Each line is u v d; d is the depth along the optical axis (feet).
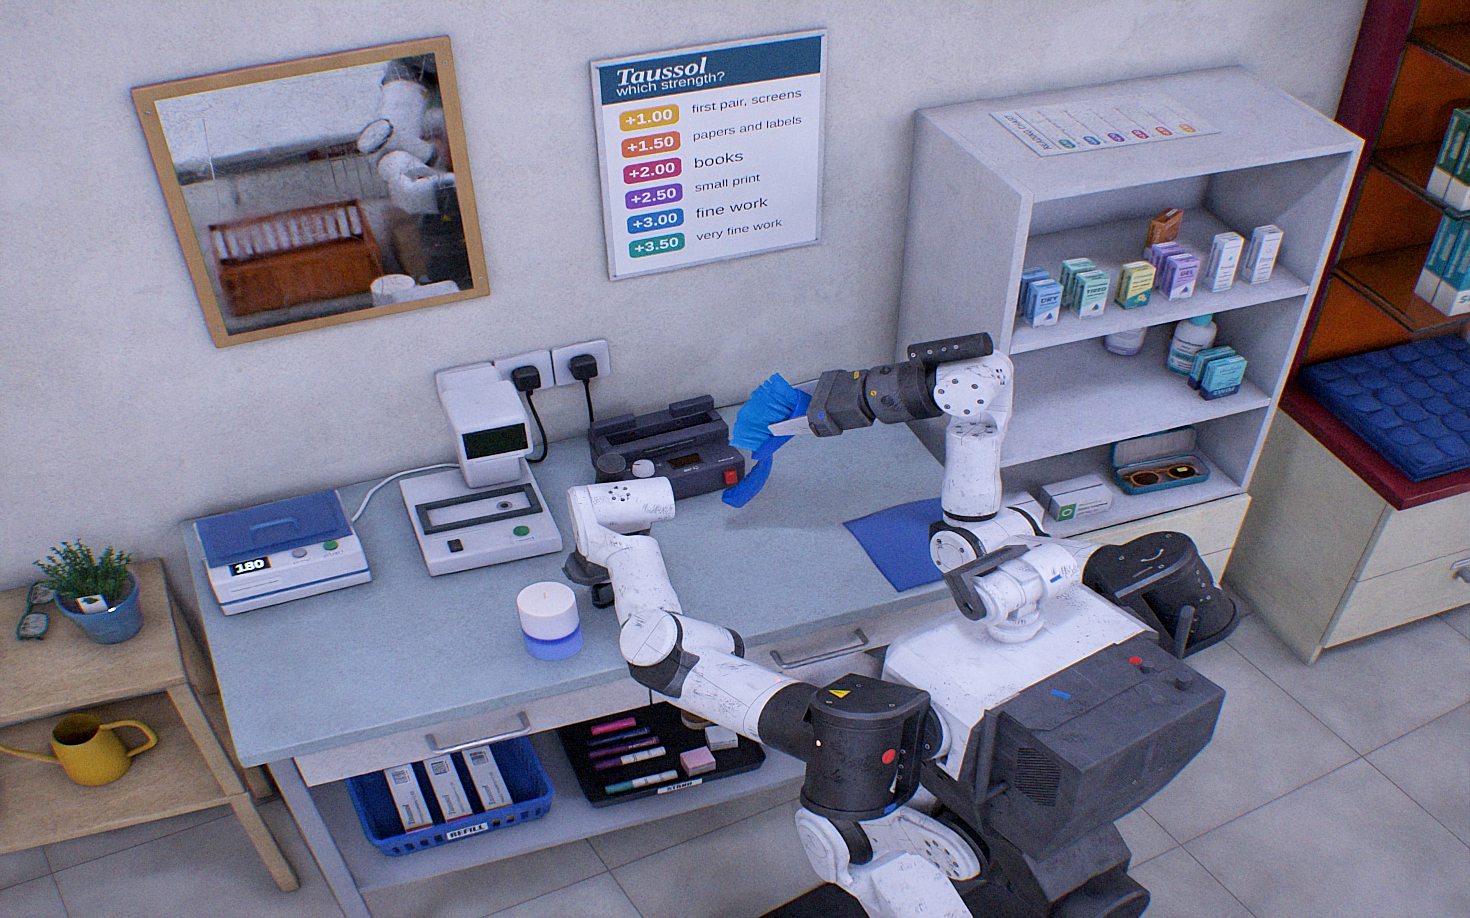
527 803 7.954
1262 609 10.510
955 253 7.332
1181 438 8.998
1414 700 9.912
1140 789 5.352
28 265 6.247
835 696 5.092
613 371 7.861
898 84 7.064
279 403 7.286
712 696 5.415
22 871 8.944
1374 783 9.368
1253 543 10.370
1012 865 5.829
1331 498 9.373
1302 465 9.558
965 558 6.235
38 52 5.558
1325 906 8.646
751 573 7.274
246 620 7.058
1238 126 7.077
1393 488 8.795
